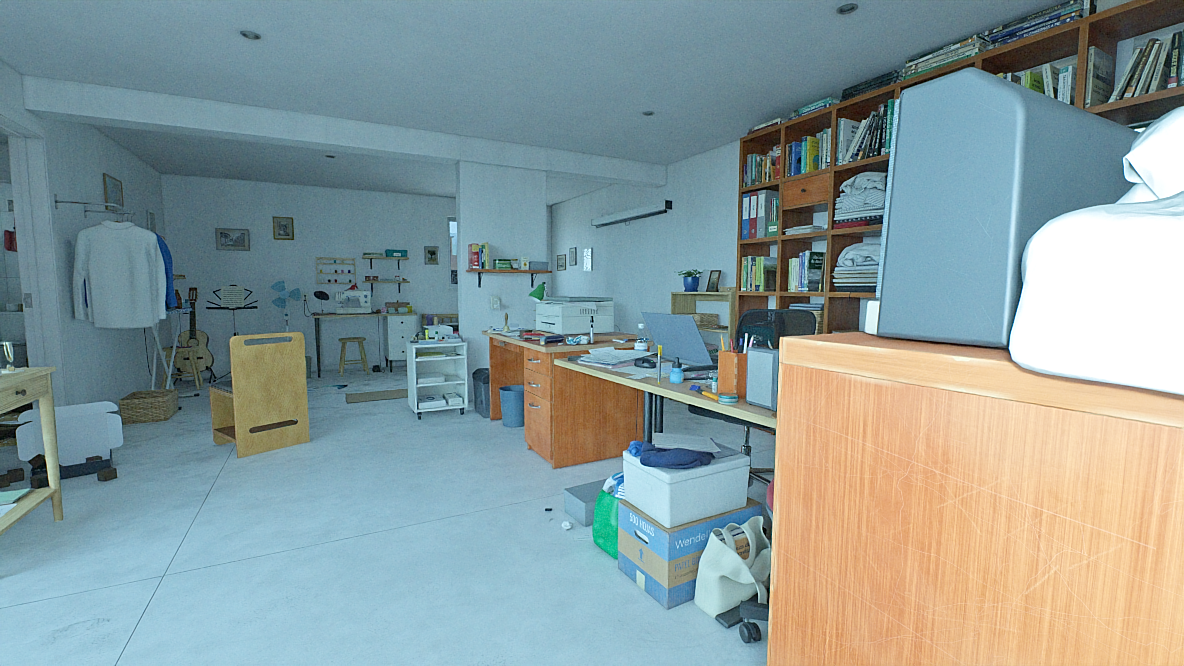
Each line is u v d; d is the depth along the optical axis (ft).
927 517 1.066
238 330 19.925
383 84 10.404
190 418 13.525
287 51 8.917
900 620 1.125
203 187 19.021
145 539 6.995
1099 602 0.825
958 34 8.236
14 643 4.893
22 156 10.255
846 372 1.222
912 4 7.380
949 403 1.020
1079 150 1.112
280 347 10.920
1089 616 0.836
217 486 8.902
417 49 8.871
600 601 5.683
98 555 6.556
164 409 13.224
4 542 6.849
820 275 11.380
